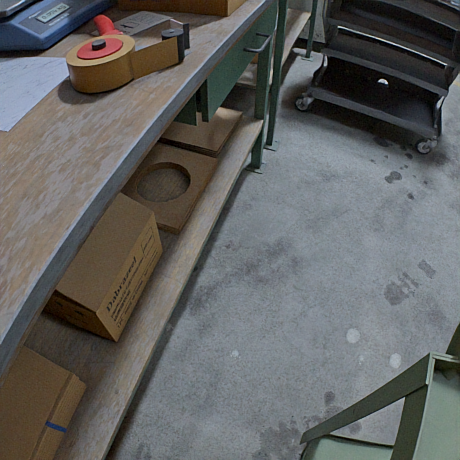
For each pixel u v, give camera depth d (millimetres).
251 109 1911
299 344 1150
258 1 779
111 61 480
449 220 1473
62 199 386
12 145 447
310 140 1763
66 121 475
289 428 984
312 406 1025
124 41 518
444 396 302
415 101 1831
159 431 973
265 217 1466
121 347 860
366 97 1814
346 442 740
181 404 1028
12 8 575
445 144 1804
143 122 469
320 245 1387
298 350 1138
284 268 1325
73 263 748
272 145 1723
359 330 1177
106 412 757
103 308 756
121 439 948
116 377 812
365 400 458
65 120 477
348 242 1397
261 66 1228
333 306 1233
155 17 705
